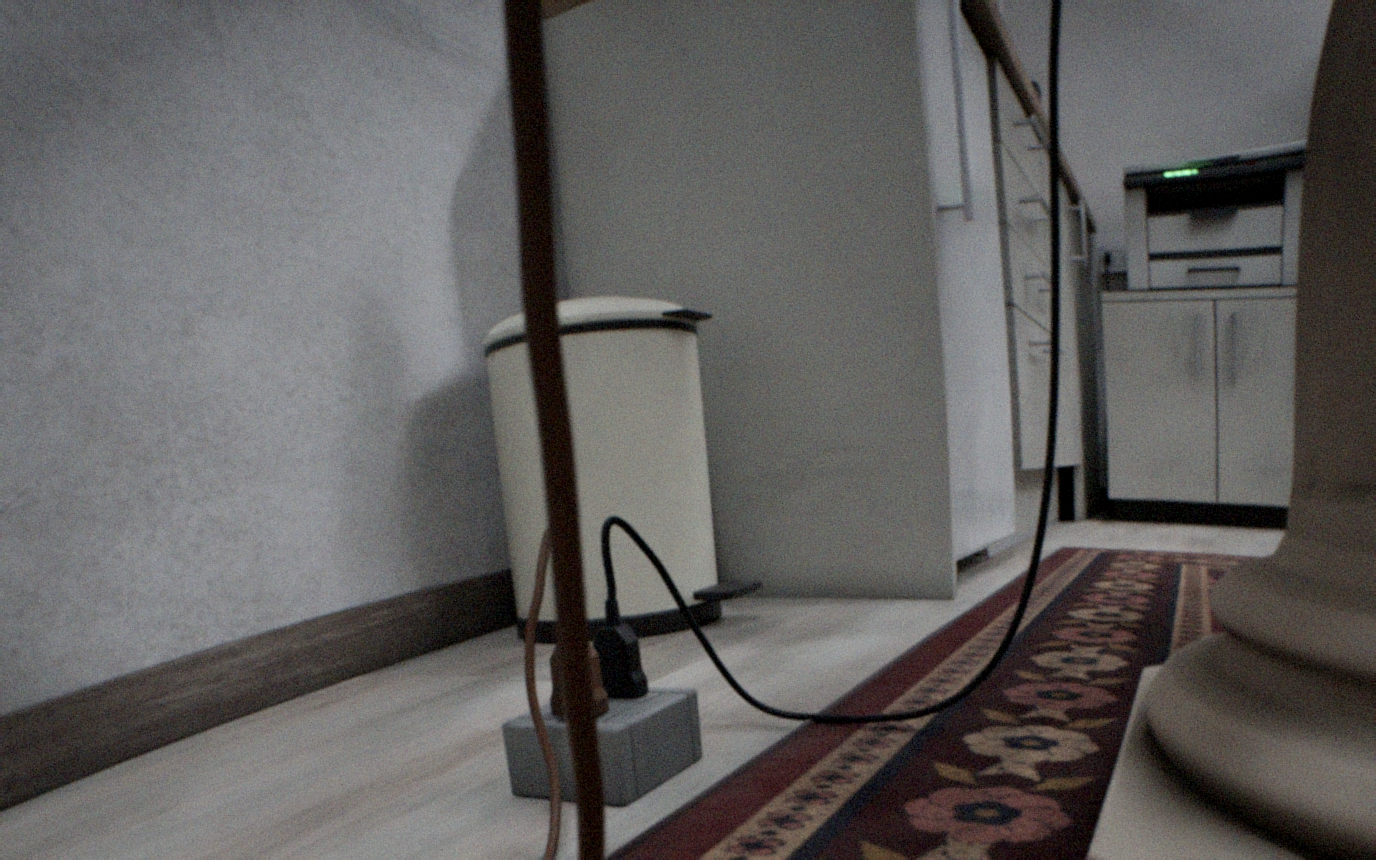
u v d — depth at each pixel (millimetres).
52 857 572
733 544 1276
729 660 906
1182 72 2134
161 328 756
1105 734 580
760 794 529
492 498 1200
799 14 939
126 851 566
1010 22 2275
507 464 1042
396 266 986
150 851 561
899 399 1092
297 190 846
